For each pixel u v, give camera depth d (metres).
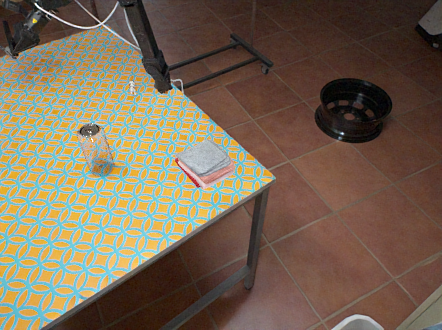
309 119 2.554
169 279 1.790
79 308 0.921
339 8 3.584
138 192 1.127
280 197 2.115
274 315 1.686
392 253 1.897
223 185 1.147
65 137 1.276
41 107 1.376
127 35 3.231
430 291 1.772
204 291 1.753
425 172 2.251
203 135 1.292
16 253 0.993
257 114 2.583
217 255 1.874
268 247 1.906
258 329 1.646
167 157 1.222
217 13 3.506
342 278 1.805
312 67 2.954
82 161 1.206
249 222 2.003
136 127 1.314
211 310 1.697
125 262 0.977
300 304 1.720
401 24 3.391
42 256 0.987
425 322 1.293
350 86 2.587
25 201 1.102
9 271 0.960
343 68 2.947
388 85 2.807
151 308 1.701
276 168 2.259
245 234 1.955
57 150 1.236
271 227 1.984
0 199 1.106
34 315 0.889
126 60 1.581
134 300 1.724
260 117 2.567
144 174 1.173
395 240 1.945
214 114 2.579
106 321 1.663
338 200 2.108
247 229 1.975
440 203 2.103
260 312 1.694
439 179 2.217
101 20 3.385
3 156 1.216
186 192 1.128
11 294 0.922
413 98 2.708
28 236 1.026
